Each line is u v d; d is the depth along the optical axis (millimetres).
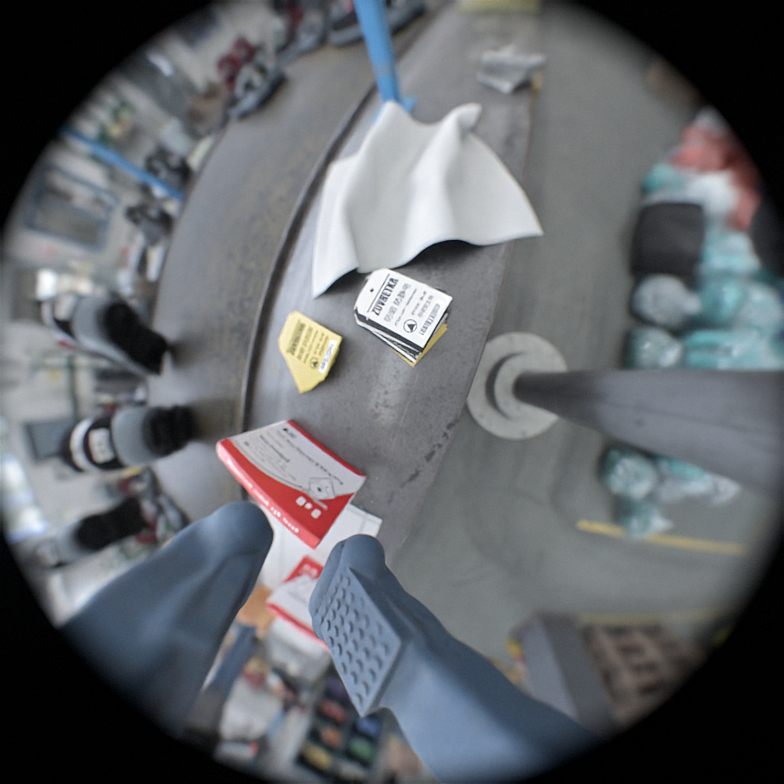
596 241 607
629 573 549
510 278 759
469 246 142
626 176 472
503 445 807
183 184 334
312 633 119
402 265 160
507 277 763
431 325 137
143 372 234
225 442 122
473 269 143
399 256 157
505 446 805
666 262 391
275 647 359
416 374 162
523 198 124
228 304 236
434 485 908
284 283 200
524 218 126
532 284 732
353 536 52
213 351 252
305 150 190
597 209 577
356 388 178
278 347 205
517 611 772
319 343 167
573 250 653
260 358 215
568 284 679
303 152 191
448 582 905
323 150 180
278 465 135
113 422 112
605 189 538
